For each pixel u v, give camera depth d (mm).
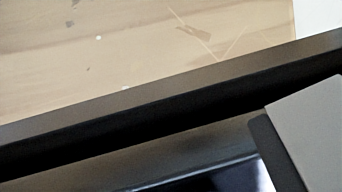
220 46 452
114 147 102
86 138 101
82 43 417
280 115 63
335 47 100
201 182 73
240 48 457
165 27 435
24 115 412
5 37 400
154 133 101
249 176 73
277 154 57
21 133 104
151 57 435
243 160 73
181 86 104
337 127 55
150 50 434
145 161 79
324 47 101
